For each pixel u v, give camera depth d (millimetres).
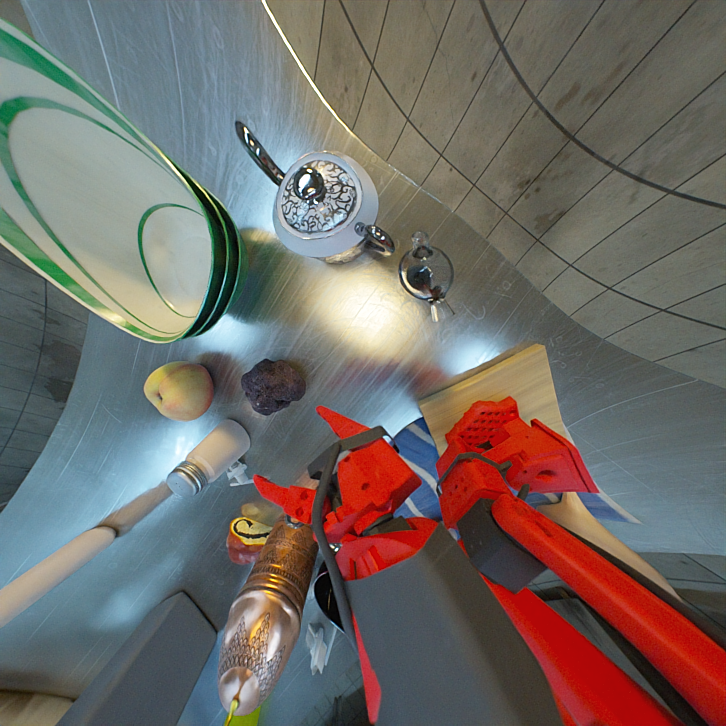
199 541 407
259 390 207
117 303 162
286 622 211
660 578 202
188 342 257
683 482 220
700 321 839
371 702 76
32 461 1730
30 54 116
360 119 770
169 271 186
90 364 295
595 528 215
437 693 57
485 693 51
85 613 491
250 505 338
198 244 176
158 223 168
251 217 201
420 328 213
